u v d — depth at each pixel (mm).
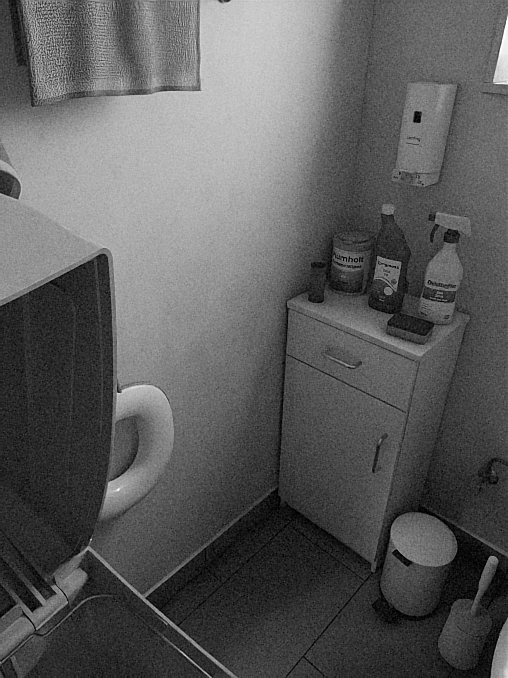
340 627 1434
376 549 1505
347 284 1392
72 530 724
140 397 1046
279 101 1105
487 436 1436
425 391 1294
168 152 943
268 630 1424
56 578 691
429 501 1669
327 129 1260
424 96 1140
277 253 1292
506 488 1455
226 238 1138
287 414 1557
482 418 1426
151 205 958
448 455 1551
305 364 1424
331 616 1461
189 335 1163
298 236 1332
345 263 1366
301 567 1593
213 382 1291
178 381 1192
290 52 1077
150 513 1295
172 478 1309
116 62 725
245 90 1025
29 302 509
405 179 1227
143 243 976
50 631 655
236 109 1025
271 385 1498
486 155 1172
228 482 1517
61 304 478
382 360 1235
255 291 1282
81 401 548
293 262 1357
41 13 630
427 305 1263
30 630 652
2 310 538
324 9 1105
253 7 966
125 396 1019
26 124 746
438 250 1334
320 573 1576
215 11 909
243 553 1632
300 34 1079
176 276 1069
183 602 1489
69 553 750
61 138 790
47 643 695
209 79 952
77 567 719
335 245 1369
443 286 1226
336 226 1447
